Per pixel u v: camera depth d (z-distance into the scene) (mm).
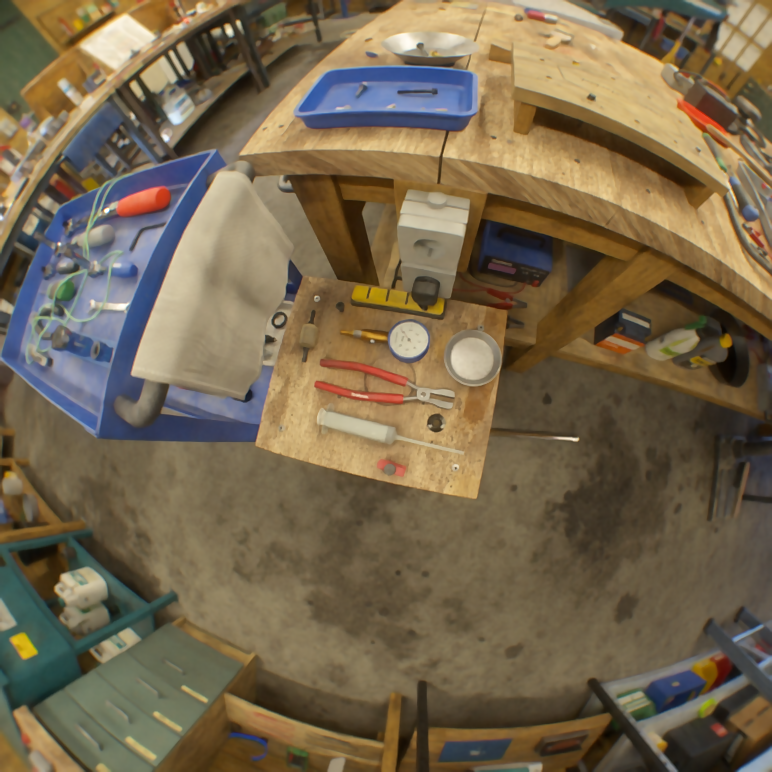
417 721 653
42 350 241
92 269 244
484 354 482
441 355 494
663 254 306
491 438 1040
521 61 209
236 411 567
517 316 787
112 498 1010
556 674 861
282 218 1214
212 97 1146
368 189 363
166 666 568
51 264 262
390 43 265
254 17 856
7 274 1040
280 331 589
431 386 486
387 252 825
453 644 912
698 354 640
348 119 246
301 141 260
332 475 1029
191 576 958
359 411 482
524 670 875
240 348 268
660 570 923
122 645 594
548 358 1083
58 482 1016
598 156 254
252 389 574
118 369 195
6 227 317
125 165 1039
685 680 659
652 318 783
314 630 927
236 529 996
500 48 271
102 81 428
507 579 954
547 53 219
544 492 1004
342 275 614
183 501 1013
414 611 941
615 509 982
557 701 827
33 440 1061
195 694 517
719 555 905
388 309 502
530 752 572
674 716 442
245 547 985
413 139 255
